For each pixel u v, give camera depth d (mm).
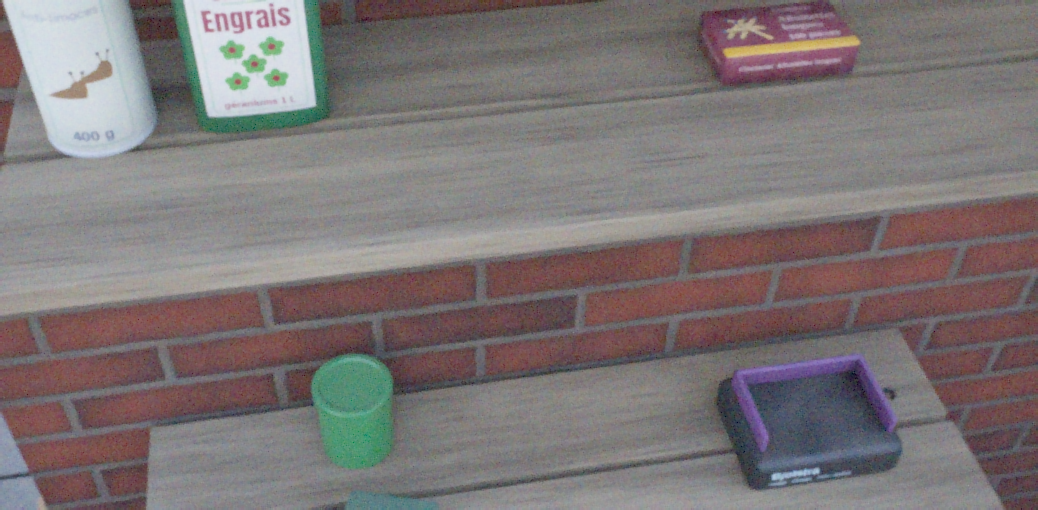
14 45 912
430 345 1259
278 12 764
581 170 803
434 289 1198
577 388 1299
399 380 1292
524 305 1241
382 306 1202
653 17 950
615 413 1273
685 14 954
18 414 1218
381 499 1150
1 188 784
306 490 1195
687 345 1342
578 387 1300
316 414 1269
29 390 1195
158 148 832
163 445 1236
